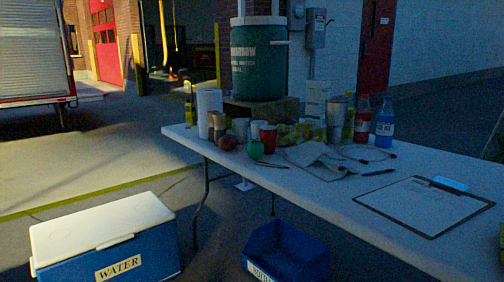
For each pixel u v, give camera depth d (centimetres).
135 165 316.0
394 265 167.1
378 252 177.7
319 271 150.8
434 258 64.0
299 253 169.9
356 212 81.9
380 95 583.1
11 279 162.5
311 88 154.4
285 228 175.2
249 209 227.1
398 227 74.9
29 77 373.1
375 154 124.2
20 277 163.8
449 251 66.0
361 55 519.6
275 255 176.4
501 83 857.8
